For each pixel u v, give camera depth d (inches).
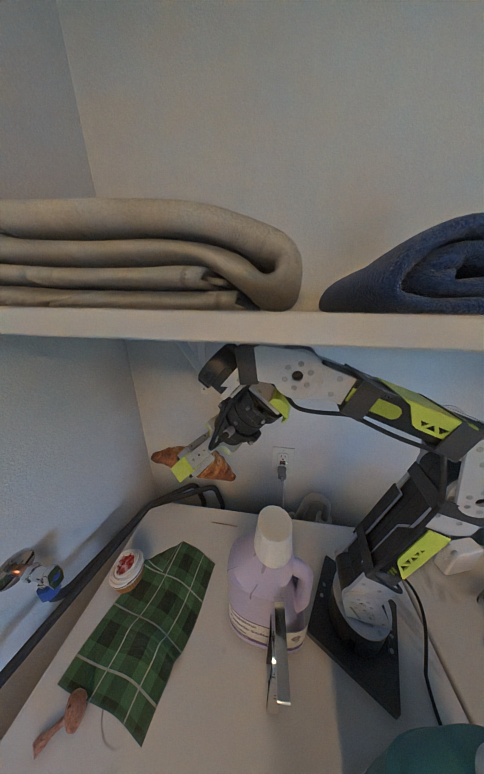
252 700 11.53
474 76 12.05
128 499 23.10
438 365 18.00
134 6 12.81
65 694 11.60
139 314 3.79
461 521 8.69
